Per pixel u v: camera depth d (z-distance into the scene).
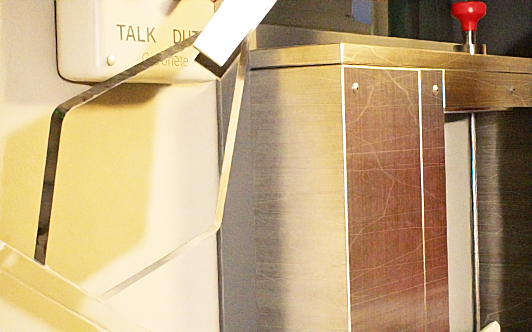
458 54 0.889
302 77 0.764
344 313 0.753
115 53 0.631
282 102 0.773
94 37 0.622
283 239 0.777
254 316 0.789
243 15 0.497
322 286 0.762
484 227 1.176
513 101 0.977
